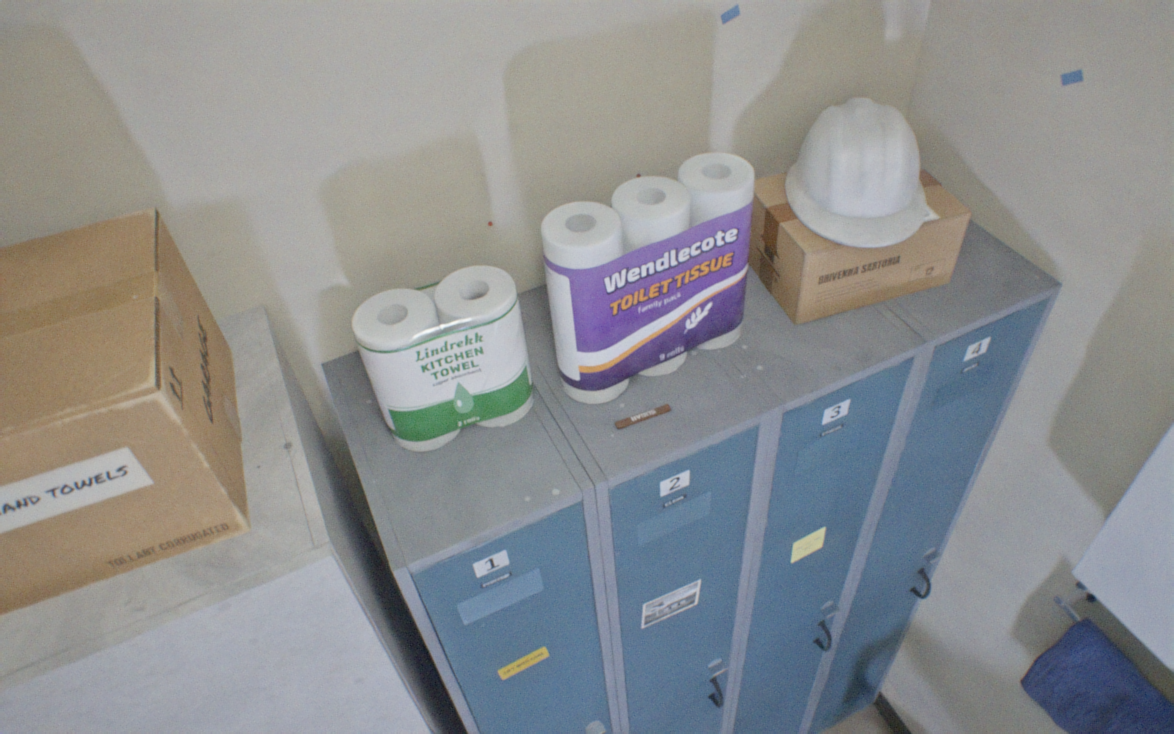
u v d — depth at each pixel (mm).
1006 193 1445
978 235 1490
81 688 879
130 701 929
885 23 1432
